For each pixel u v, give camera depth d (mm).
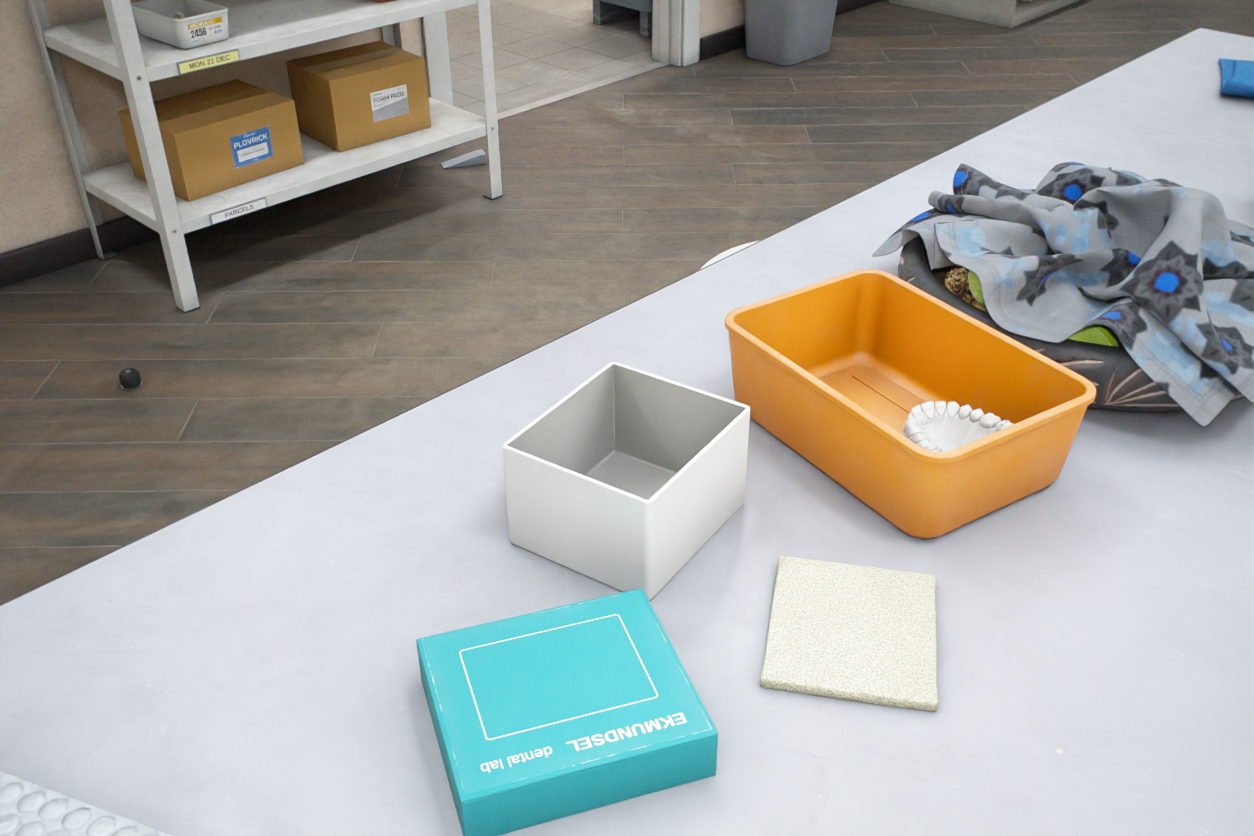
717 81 3974
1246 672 563
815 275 902
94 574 622
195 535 648
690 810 497
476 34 4426
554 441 647
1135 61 1324
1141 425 733
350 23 2677
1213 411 698
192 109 2703
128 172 2796
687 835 487
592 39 4372
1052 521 656
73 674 564
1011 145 1120
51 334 2577
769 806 499
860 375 777
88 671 565
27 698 551
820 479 688
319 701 548
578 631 547
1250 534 646
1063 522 655
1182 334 697
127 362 2480
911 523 633
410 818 495
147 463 2184
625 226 3031
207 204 2645
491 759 486
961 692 552
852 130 3589
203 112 2687
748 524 654
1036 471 657
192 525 655
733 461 638
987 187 856
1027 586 612
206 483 2133
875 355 787
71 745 528
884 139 3526
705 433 661
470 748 491
